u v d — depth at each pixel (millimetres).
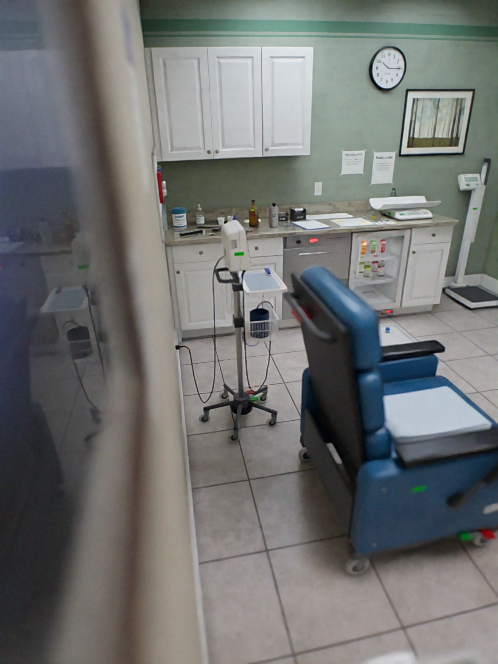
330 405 1757
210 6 3097
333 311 1381
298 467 2291
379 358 1358
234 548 1859
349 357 1297
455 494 1552
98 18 278
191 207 3733
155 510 519
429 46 3502
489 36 3551
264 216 3871
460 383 2967
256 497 2113
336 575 1731
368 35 3381
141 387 377
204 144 3228
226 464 2326
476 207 4101
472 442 1489
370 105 3630
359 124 3685
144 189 1110
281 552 1834
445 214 4232
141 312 378
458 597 1627
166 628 482
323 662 1443
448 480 1514
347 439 1629
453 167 4025
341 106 3590
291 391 2941
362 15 3308
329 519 1982
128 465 288
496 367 3141
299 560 1797
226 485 2190
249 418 2685
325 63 3417
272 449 2424
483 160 4050
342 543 1865
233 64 3021
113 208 324
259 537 1906
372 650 1471
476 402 2762
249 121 3213
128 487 270
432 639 1495
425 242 3647
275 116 3231
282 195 3838
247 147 3301
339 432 1740
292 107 3225
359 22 3327
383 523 1553
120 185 326
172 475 948
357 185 3928
